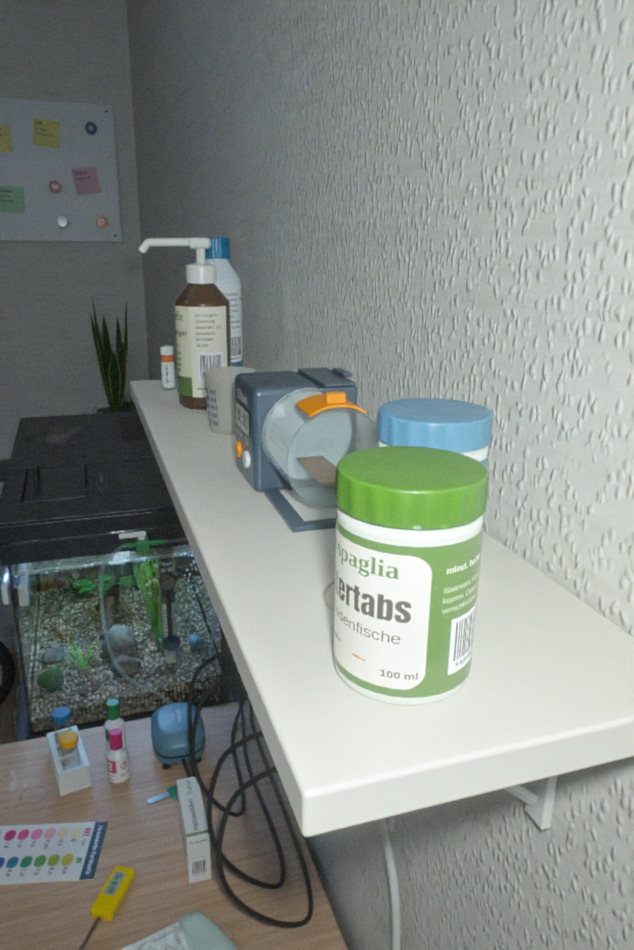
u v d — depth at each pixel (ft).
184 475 1.705
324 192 2.147
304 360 2.484
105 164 7.376
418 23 1.512
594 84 1.035
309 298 2.372
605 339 1.058
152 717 3.353
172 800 3.052
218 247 2.539
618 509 1.063
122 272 7.773
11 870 2.702
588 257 1.078
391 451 0.923
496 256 1.310
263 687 0.908
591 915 1.211
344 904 2.593
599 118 1.031
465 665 0.892
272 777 3.165
